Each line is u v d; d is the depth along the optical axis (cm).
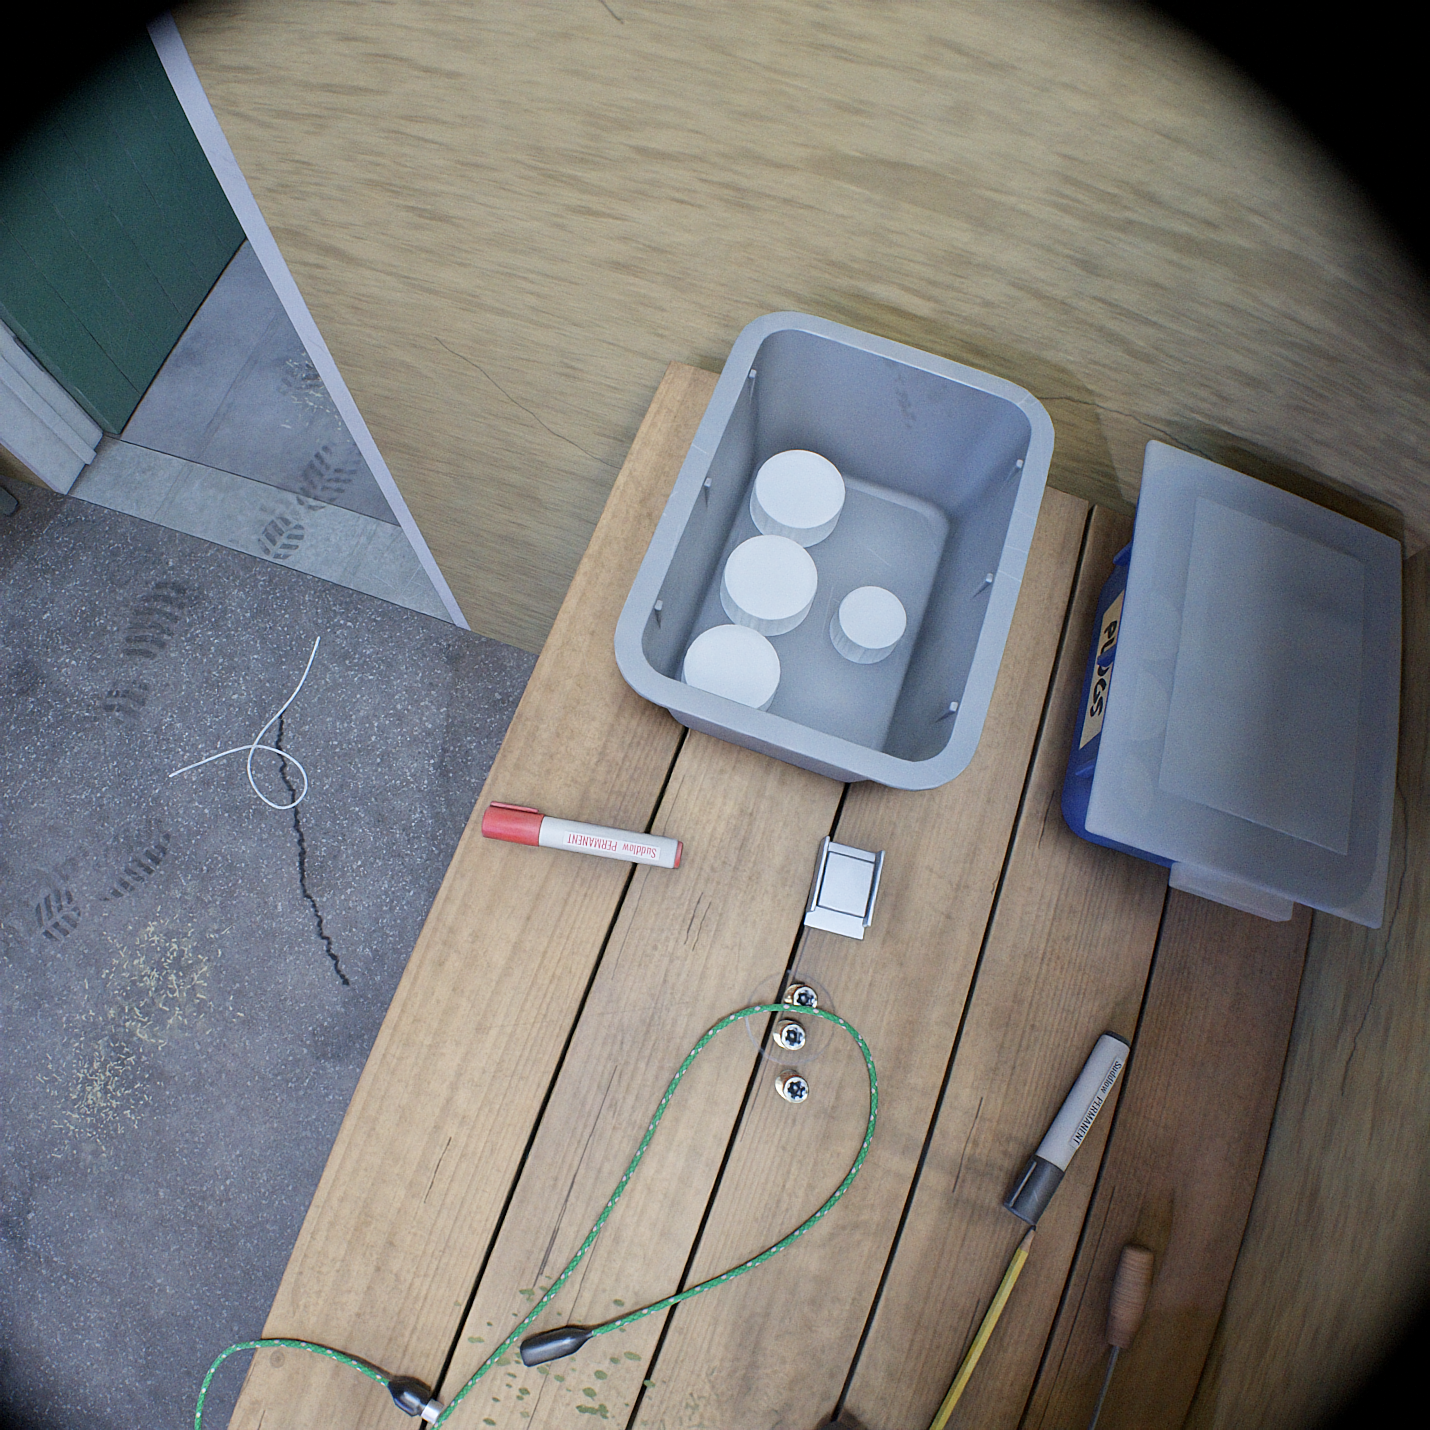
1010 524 44.1
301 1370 43.1
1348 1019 44.6
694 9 36.0
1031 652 54.1
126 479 148.7
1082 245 41.1
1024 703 53.3
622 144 45.3
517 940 49.2
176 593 143.0
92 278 129.4
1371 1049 41.9
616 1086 47.3
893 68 35.8
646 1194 45.9
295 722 137.5
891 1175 46.3
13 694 138.1
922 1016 48.5
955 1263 45.2
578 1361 43.7
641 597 42.6
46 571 144.0
